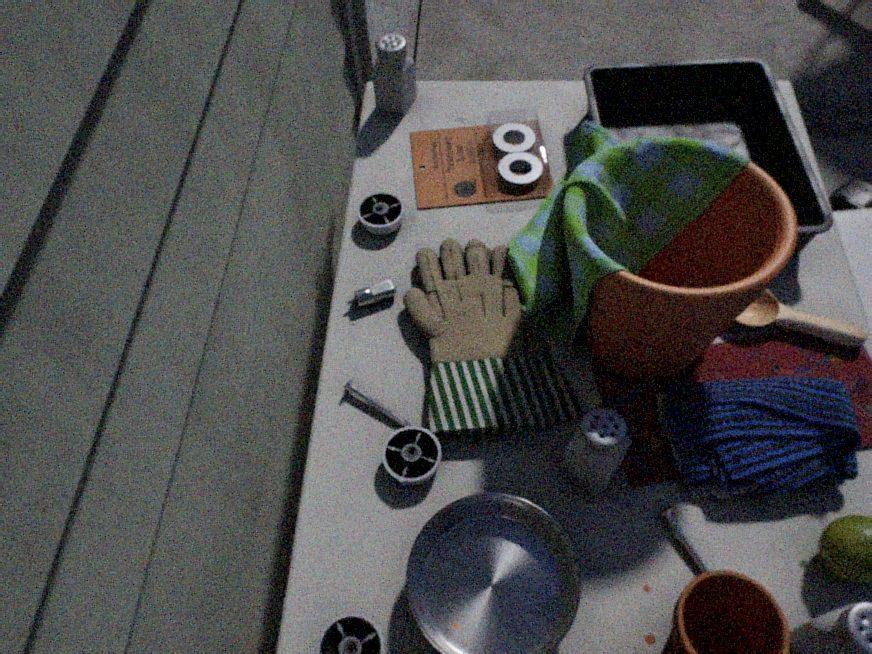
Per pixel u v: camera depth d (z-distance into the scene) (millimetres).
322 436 742
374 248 873
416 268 854
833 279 818
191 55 562
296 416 910
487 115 991
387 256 866
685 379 755
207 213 607
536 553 656
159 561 537
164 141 517
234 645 712
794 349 768
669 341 659
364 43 1229
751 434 672
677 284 789
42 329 385
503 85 1024
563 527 679
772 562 653
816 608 631
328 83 1059
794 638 603
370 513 695
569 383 762
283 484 858
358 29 1207
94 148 436
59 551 410
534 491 700
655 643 622
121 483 472
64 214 406
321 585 661
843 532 617
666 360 702
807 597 636
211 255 611
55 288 397
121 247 460
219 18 615
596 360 775
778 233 628
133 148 478
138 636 506
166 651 542
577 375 766
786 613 630
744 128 949
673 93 972
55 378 394
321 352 1061
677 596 641
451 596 639
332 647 629
